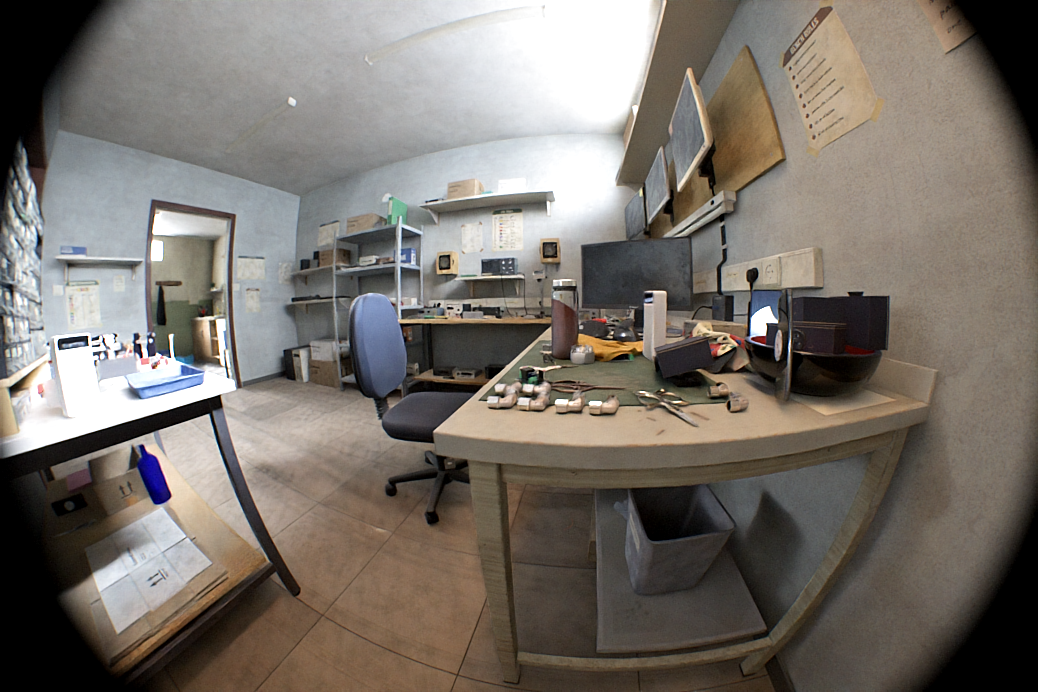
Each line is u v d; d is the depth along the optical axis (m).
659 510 0.628
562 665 0.322
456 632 0.500
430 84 1.583
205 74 0.680
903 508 0.152
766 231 0.617
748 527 0.581
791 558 0.365
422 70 1.412
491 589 0.306
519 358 0.643
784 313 0.263
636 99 1.760
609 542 0.679
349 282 3.045
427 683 0.330
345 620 0.458
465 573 0.735
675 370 0.376
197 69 0.608
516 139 2.524
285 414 1.879
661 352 0.386
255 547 0.594
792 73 0.323
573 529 0.966
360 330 0.966
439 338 2.885
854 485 0.269
